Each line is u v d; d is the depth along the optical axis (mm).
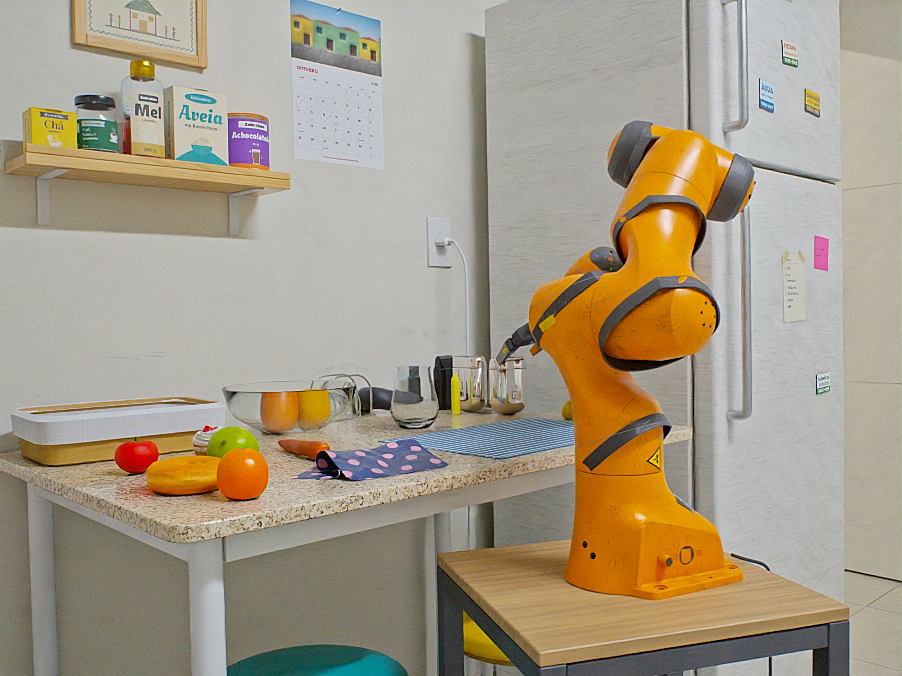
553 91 1922
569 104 1890
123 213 1544
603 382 1059
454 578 1125
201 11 1628
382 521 1114
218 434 1136
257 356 1733
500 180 2051
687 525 1045
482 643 1370
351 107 1883
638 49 1753
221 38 1675
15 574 1421
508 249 2038
